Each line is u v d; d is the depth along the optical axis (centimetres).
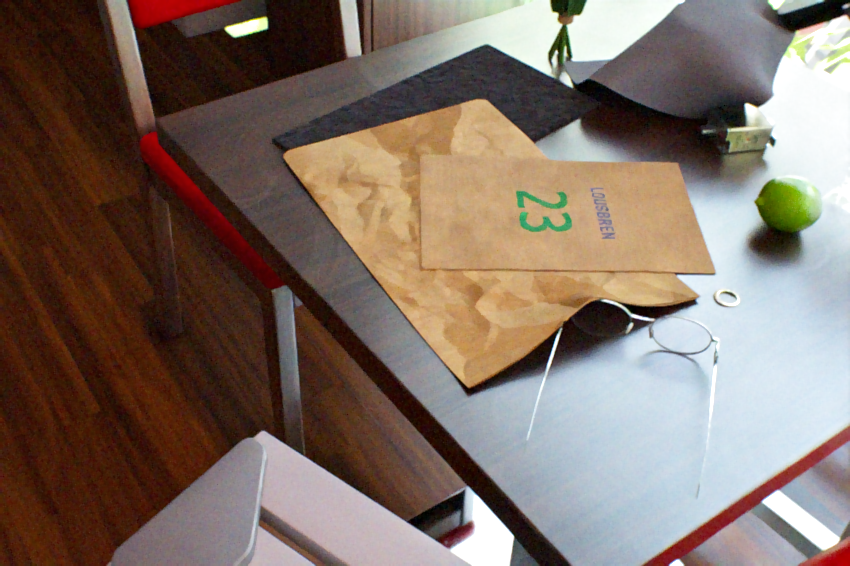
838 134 106.7
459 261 88.7
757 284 88.0
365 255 89.2
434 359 80.0
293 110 107.3
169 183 145.7
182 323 188.9
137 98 149.5
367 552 53.0
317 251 89.7
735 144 102.7
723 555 153.8
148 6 144.2
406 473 163.9
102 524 155.0
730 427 75.5
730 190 98.5
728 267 89.6
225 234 135.0
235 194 95.7
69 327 187.3
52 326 187.4
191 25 271.4
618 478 71.6
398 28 200.7
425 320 83.1
